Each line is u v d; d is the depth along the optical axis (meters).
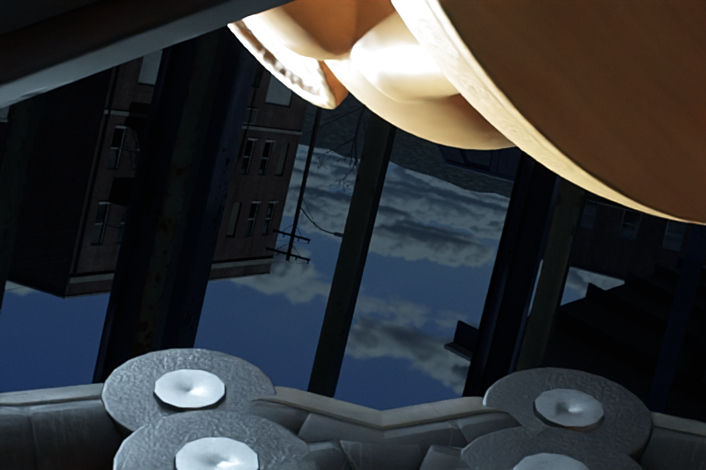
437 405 0.136
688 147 0.322
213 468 0.122
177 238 0.947
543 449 0.129
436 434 0.129
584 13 0.295
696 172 0.326
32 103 0.976
